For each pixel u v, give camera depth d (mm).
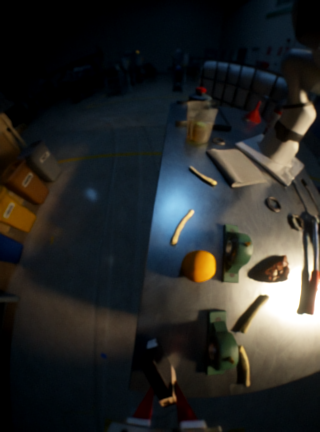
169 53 6003
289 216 300
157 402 548
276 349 161
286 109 251
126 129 2252
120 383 641
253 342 180
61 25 3190
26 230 1303
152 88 4150
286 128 284
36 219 1441
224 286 245
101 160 1829
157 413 492
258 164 404
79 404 504
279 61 1633
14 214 1104
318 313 169
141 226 1273
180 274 267
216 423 383
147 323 225
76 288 1034
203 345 195
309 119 212
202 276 209
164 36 4844
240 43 2856
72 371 670
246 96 848
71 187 1627
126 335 843
